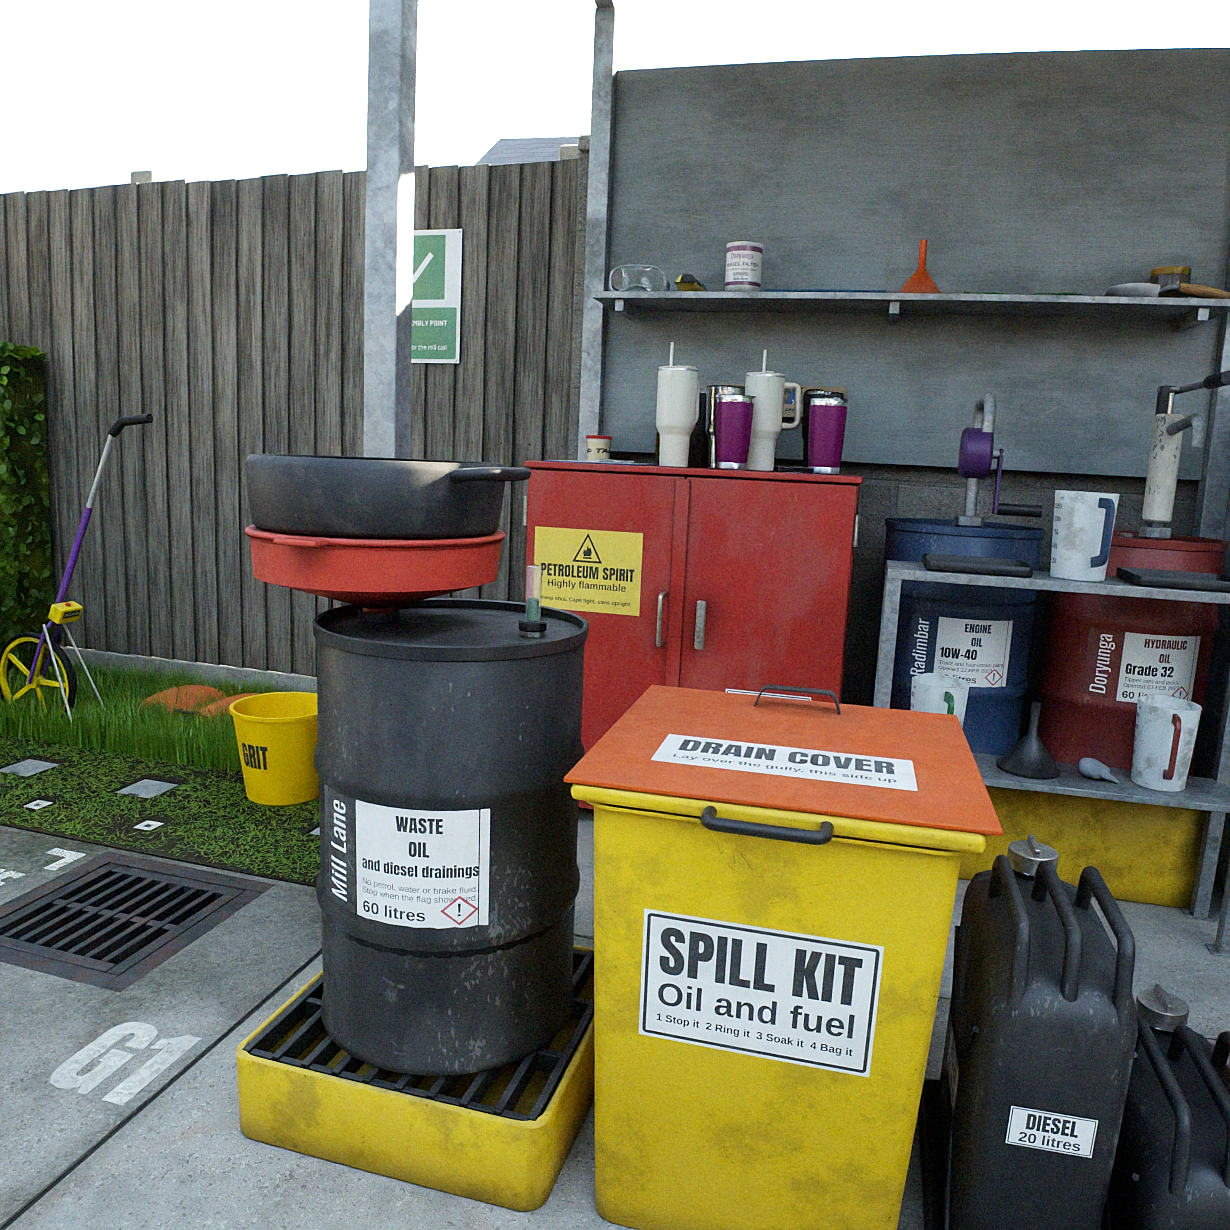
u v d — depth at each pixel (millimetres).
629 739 1160
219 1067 1381
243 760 2406
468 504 1187
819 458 2194
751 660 2184
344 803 1173
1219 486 2277
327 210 2907
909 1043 984
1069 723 2135
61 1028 1446
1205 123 2195
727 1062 1043
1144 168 2246
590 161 2555
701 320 2580
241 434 3110
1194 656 2026
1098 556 1791
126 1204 1110
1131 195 2262
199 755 2720
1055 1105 962
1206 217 2227
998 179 2335
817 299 2299
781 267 2505
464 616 1377
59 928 1780
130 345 3166
